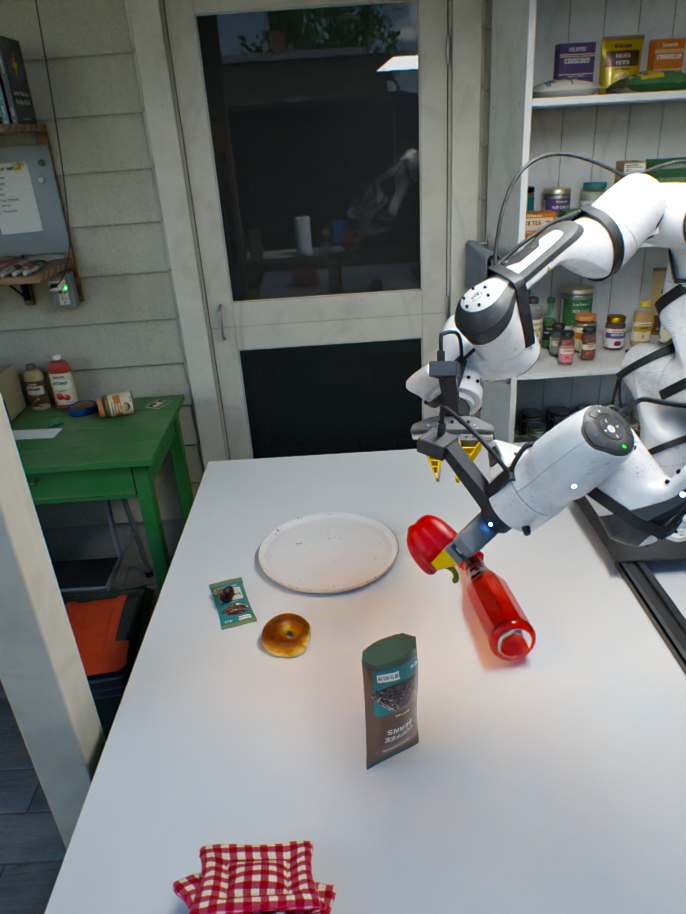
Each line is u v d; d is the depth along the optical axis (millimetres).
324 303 2386
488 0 2008
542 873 853
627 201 1092
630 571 1346
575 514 1623
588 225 1090
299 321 2411
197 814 959
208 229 2262
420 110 2129
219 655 1254
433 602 1357
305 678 1188
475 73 2070
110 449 2072
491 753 1023
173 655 1261
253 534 1629
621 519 822
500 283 1060
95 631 1673
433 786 977
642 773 974
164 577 2214
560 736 1043
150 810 968
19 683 1034
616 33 2016
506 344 1083
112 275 2329
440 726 1075
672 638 1179
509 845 889
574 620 1282
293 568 1477
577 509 1643
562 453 778
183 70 2054
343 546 1543
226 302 2371
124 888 867
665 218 1144
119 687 1572
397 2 2000
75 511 2725
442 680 1164
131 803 981
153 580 2714
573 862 863
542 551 1493
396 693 927
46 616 1010
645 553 1384
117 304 2366
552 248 1064
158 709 1142
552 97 1746
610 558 1449
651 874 842
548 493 811
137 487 2065
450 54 2063
